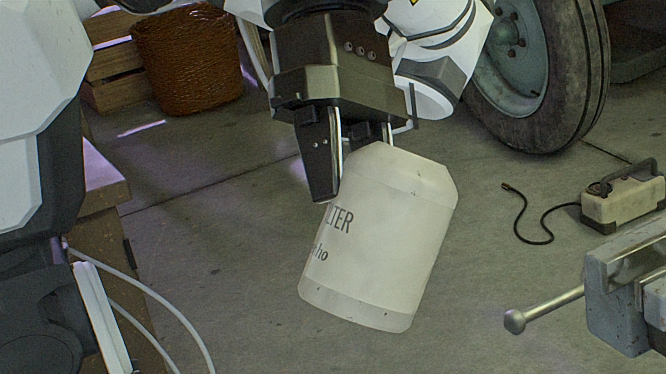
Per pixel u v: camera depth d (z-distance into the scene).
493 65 3.395
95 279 1.161
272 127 3.739
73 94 0.955
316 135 0.742
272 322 2.676
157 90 3.892
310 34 0.746
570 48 2.910
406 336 2.563
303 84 0.724
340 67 0.739
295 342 2.590
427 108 1.023
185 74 3.832
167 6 1.054
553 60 2.980
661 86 3.696
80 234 1.593
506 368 2.415
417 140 3.521
